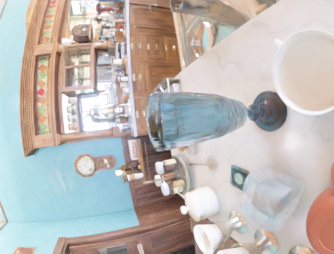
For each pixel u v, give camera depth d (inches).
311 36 3.90
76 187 76.93
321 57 4.72
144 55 72.90
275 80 5.65
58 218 70.57
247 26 8.89
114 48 80.71
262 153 9.67
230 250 8.02
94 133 76.70
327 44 3.73
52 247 46.29
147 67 73.56
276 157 8.59
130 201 89.50
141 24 71.81
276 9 6.43
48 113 70.45
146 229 67.82
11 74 59.71
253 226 10.44
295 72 5.90
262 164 9.71
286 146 7.85
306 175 6.58
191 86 17.74
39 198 66.73
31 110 61.31
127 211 86.50
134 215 81.57
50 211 68.90
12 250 34.30
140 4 71.76
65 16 70.40
